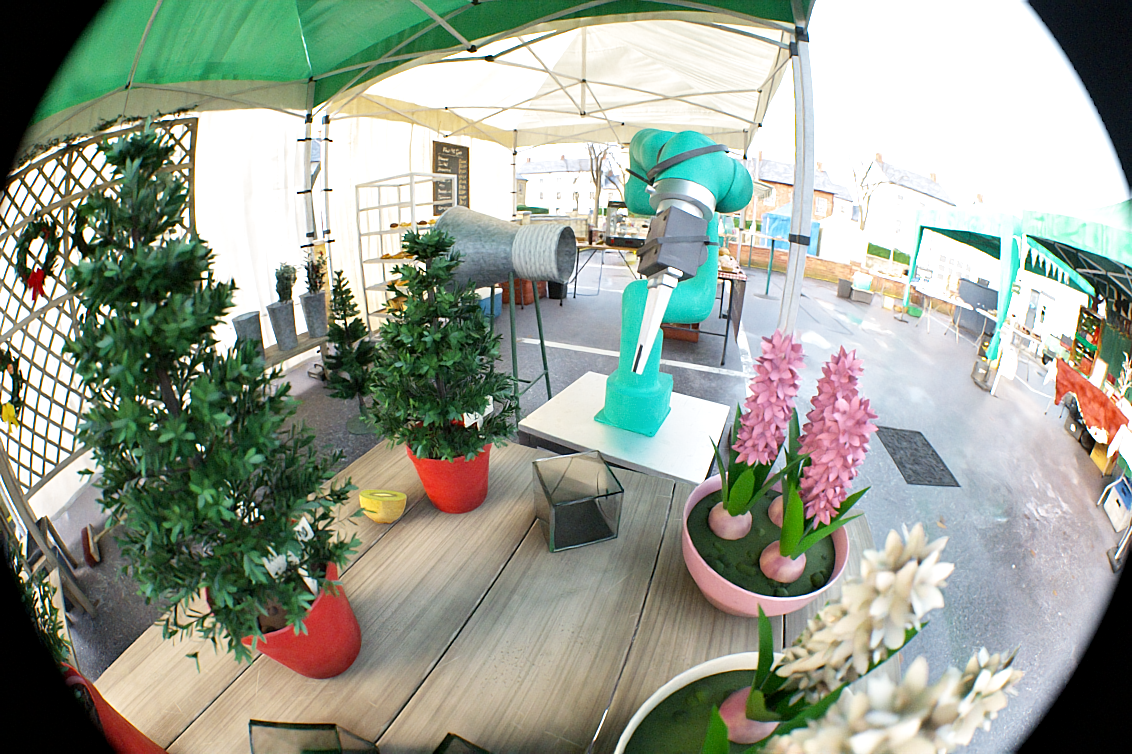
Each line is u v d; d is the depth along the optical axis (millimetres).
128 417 77
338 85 1624
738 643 257
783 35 1096
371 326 2941
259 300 1873
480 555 367
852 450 199
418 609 294
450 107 2999
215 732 87
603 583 338
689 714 157
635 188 587
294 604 132
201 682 127
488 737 183
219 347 1631
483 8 1197
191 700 100
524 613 303
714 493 369
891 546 89
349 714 174
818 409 272
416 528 395
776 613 234
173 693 90
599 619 298
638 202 599
